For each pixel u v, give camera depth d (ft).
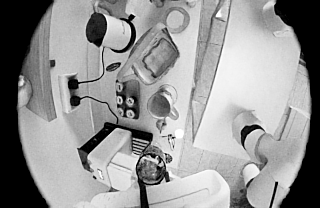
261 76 1.495
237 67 1.556
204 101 4.676
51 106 0.675
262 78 1.499
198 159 5.594
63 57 1.194
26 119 0.776
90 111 1.916
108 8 1.308
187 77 1.696
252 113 1.669
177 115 1.703
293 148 0.633
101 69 1.945
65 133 1.401
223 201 0.324
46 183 0.980
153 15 1.508
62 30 1.051
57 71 1.150
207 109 1.853
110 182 1.463
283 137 3.927
